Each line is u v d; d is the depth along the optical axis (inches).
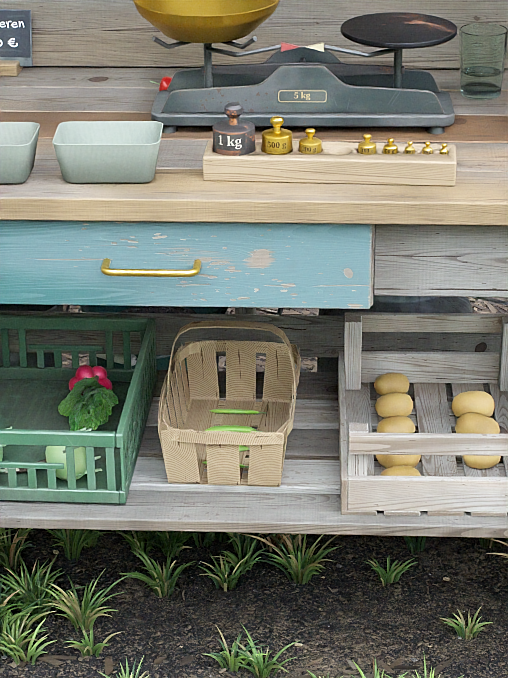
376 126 96.78
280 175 90.12
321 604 113.95
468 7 106.27
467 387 112.56
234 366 111.03
